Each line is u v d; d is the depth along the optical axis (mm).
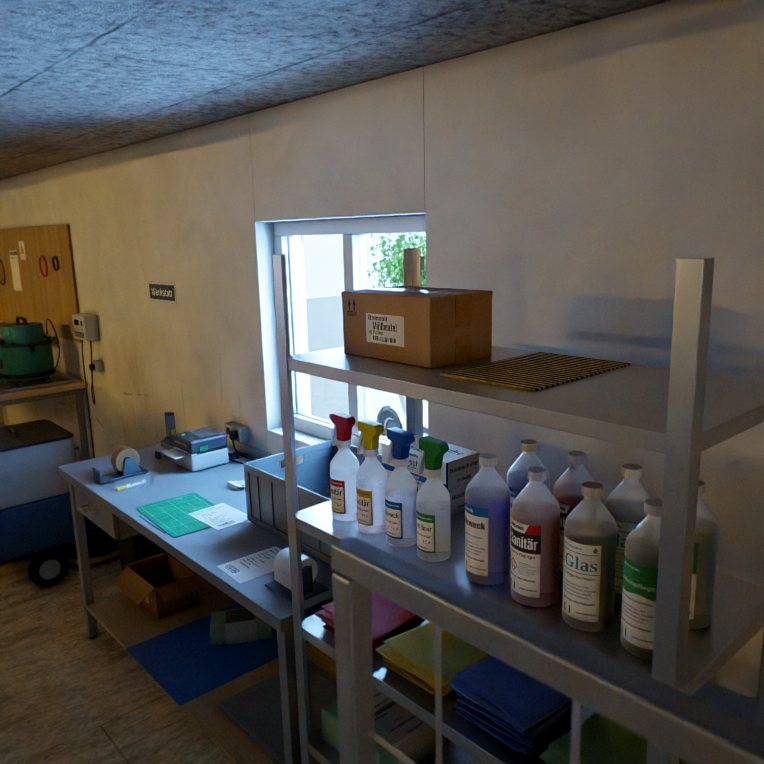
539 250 1919
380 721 1813
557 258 1881
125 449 2996
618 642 1186
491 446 2161
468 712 1431
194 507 2648
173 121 3015
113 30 1681
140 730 2706
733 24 1473
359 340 1646
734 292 1556
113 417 4550
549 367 1447
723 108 1514
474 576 1392
